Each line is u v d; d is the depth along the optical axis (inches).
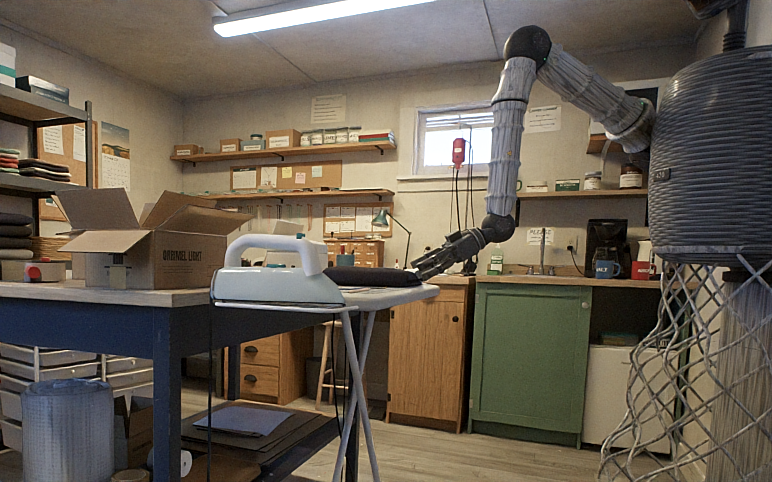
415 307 131.91
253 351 150.68
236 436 82.67
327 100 161.11
